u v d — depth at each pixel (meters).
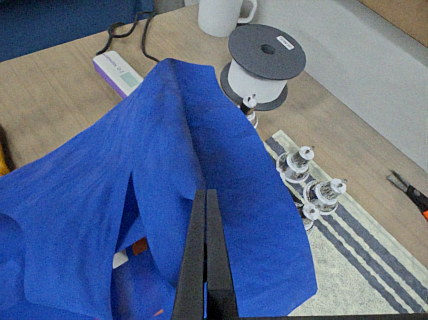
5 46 0.530
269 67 0.346
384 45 0.355
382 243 0.320
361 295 0.284
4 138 0.303
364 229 0.325
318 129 0.402
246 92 0.387
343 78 0.425
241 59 0.344
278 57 0.361
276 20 0.464
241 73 0.367
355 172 0.373
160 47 0.429
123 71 0.354
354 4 0.357
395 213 0.351
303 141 0.385
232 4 0.420
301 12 0.420
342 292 0.282
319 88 0.452
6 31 0.512
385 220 0.342
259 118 0.391
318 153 0.378
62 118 0.330
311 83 0.455
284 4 0.436
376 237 0.323
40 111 0.329
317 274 0.286
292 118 0.404
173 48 0.434
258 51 0.359
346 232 0.318
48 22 0.551
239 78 0.378
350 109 0.439
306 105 0.424
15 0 0.485
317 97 0.439
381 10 0.323
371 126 0.429
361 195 0.355
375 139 0.414
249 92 0.383
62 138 0.316
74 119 0.332
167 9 0.704
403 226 0.343
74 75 0.367
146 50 0.420
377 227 0.330
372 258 0.308
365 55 0.381
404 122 0.389
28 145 0.304
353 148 0.396
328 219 0.323
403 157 0.406
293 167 0.330
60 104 0.339
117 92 0.354
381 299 0.286
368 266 0.302
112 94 0.363
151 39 0.435
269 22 0.477
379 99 0.399
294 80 0.450
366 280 0.293
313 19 0.412
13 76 0.348
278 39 0.381
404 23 0.312
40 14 0.530
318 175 0.354
